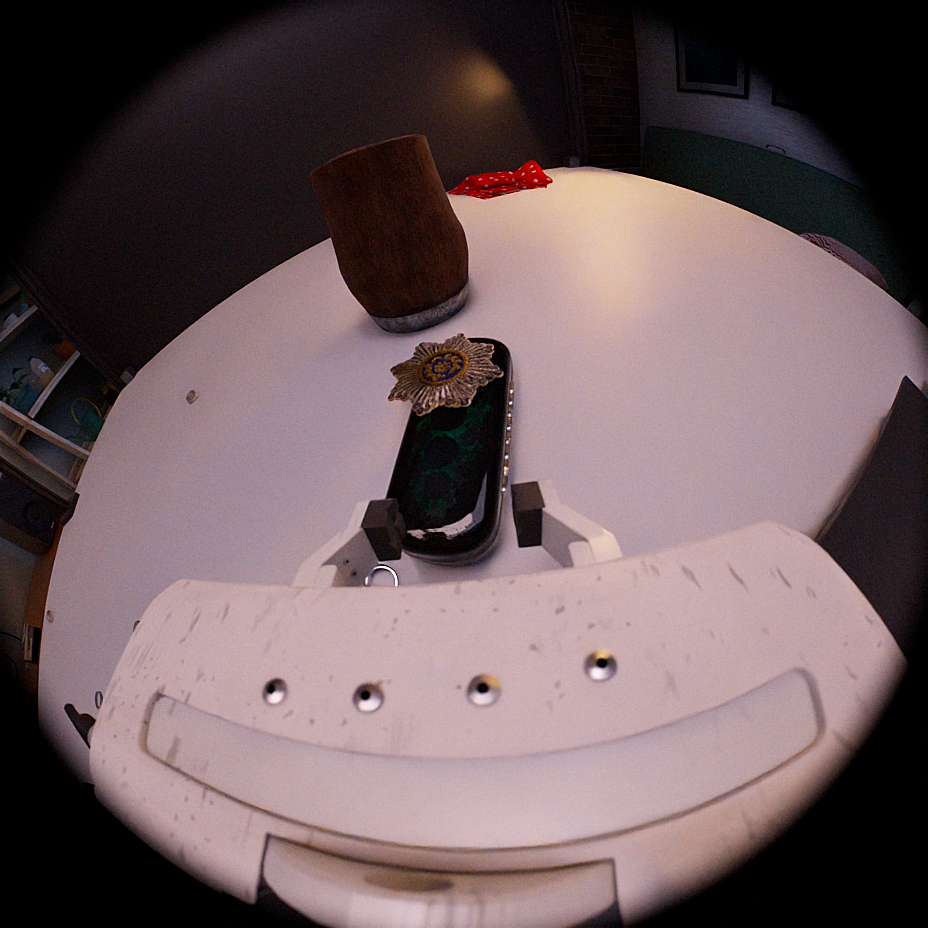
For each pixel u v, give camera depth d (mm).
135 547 248
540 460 194
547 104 549
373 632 59
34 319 632
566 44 371
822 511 121
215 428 314
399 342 300
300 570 86
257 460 260
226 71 252
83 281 402
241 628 61
